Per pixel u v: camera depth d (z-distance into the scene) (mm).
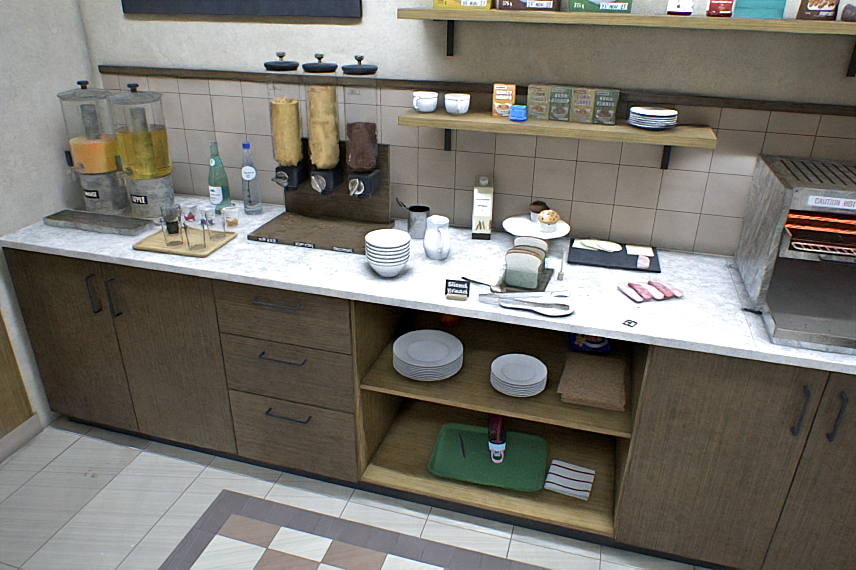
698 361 1718
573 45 2105
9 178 2380
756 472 1807
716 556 1970
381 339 2311
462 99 2114
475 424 2587
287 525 2237
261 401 2258
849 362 1598
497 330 2493
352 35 2305
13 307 2472
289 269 2079
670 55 2034
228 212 2393
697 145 1891
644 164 2184
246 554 2117
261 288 2047
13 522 2218
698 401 1768
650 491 1939
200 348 2237
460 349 2213
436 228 2114
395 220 2529
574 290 1964
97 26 2591
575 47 2106
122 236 2331
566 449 2453
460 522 2261
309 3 2277
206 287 2112
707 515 1916
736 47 1970
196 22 2458
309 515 2280
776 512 1843
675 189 2189
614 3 1904
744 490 1843
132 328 2295
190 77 2549
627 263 2134
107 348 2379
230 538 2178
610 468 2357
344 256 2186
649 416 1832
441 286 1977
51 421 2730
